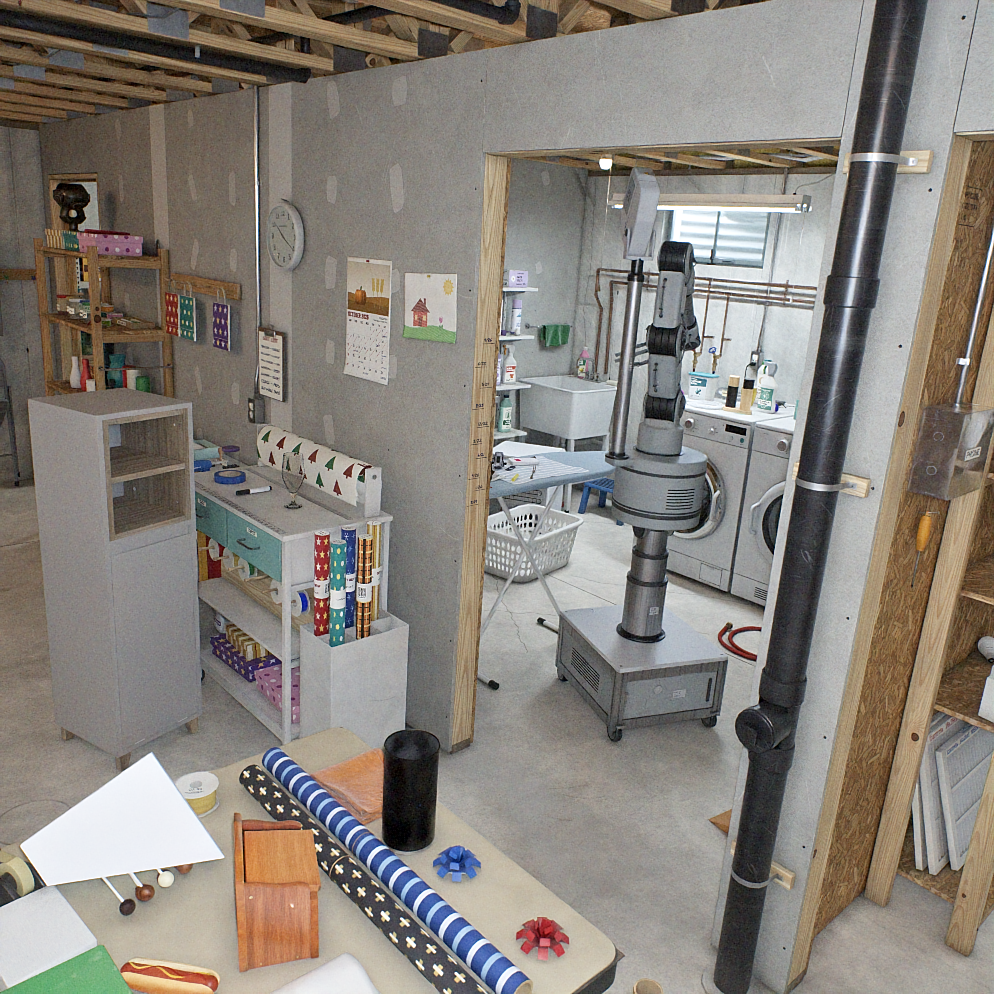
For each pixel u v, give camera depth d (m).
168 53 2.711
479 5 2.186
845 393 1.763
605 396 6.060
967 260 1.949
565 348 6.533
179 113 4.039
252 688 3.234
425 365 2.924
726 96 1.965
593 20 3.537
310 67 2.999
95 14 2.514
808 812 2.066
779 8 1.845
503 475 3.576
